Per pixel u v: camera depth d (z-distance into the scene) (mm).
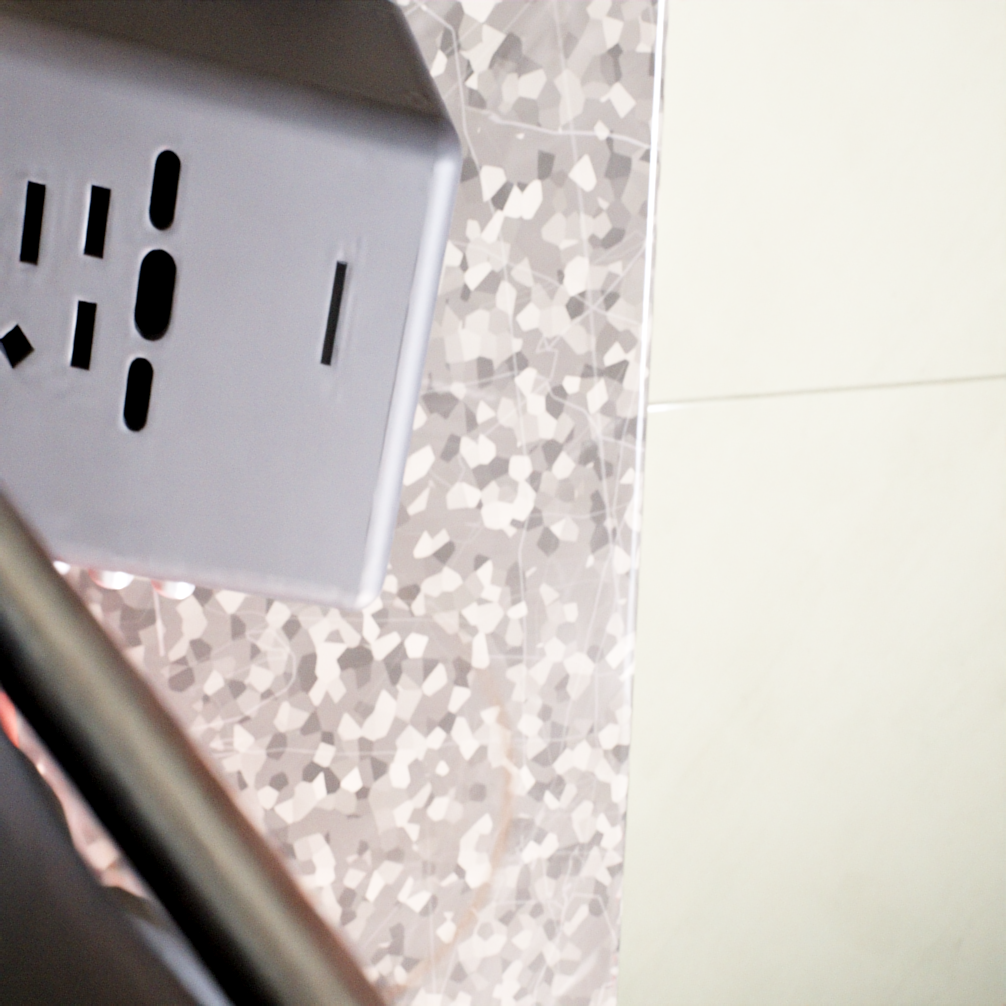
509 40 260
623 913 1424
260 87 204
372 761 299
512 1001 324
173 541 220
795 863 1445
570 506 290
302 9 235
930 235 1268
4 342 234
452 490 284
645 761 1376
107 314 208
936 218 1264
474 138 264
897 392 1308
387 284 214
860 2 1194
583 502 290
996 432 1339
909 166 1245
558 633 298
